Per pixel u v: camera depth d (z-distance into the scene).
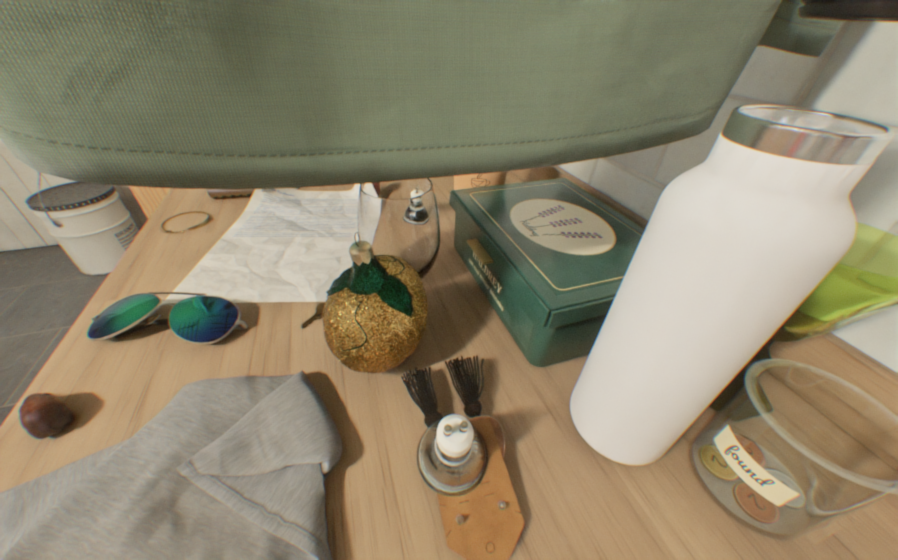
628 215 0.444
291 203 0.566
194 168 0.137
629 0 0.157
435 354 0.326
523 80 0.169
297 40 0.133
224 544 0.196
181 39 0.114
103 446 0.249
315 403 0.263
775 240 0.131
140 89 0.117
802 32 0.205
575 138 0.189
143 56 0.112
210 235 0.481
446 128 0.170
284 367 0.309
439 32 0.152
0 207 1.837
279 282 0.402
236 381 0.279
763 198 0.133
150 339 0.329
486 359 0.323
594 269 0.301
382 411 0.278
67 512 0.202
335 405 0.281
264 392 0.276
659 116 0.196
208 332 0.319
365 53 0.146
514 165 0.188
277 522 0.202
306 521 0.202
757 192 0.134
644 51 0.171
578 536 0.215
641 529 0.219
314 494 0.217
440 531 0.215
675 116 0.199
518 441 0.262
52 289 1.731
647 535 0.217
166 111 0.123
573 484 0.239
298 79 0.138
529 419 0.276
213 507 0.212
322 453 0.229
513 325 0.331
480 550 0.203
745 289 0.144
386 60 0.150
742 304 0.148
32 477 0.231
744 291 0.145
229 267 0.422
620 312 0.200
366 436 0.261
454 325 0.357
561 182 0.458
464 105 0.168
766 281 0.139
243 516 0.208
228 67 0.124
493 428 0.254
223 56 0.122
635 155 0.437
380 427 0.267
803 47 0.213
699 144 0.359
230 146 0.137
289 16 0.129
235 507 0.211
